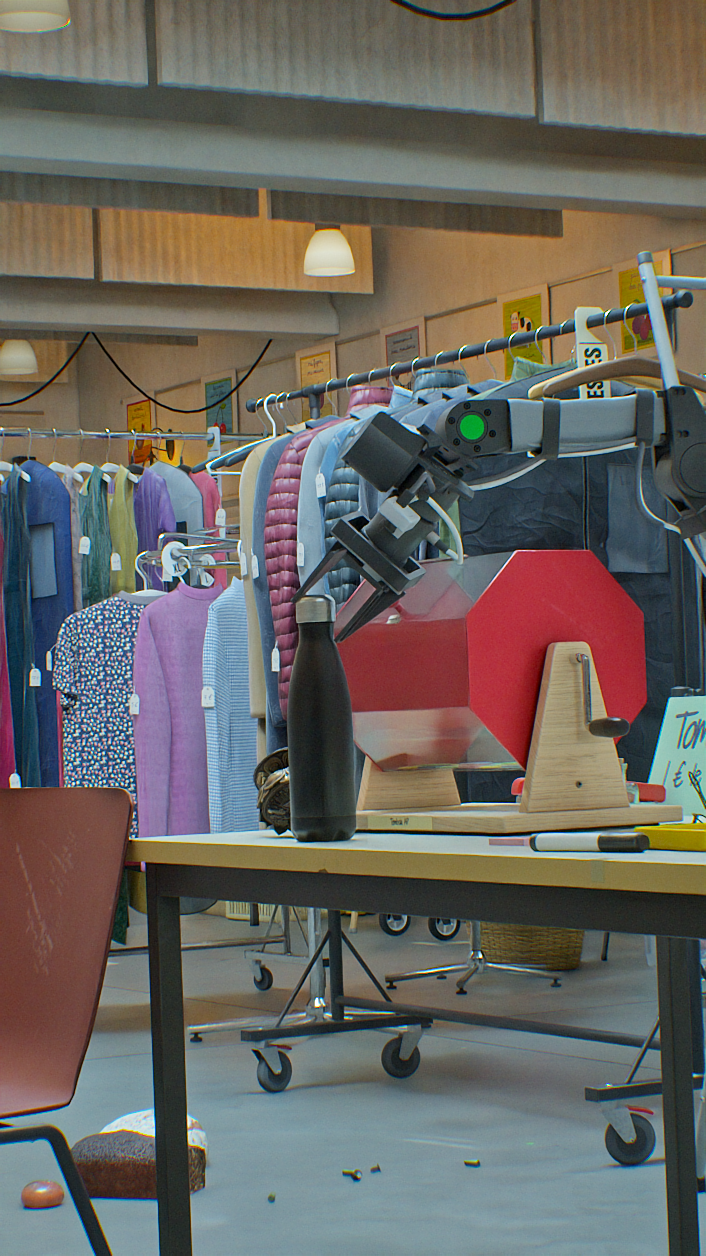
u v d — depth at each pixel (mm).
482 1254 4483
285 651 6223
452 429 2949
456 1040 7440
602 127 12238
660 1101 6143
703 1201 4885
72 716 7467
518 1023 5926
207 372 19514
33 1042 3300
